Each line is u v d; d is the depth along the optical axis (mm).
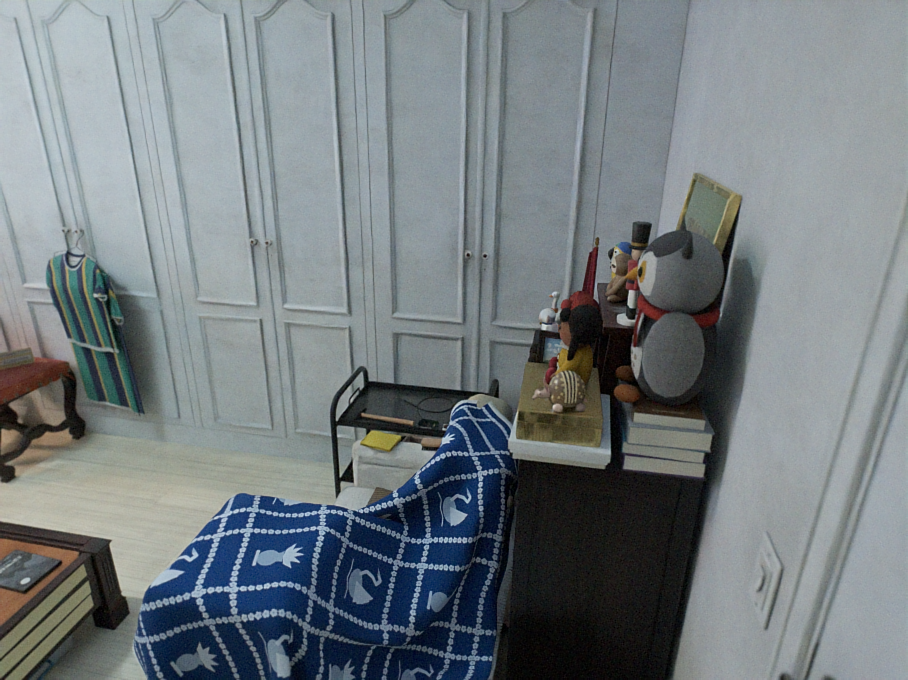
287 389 2914
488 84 2230
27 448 3123
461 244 2461
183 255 2761
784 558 828
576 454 1180
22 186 2801
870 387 614
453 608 1556
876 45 690
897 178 620
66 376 3093
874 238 657
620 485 1266
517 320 2545
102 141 2634
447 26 2187
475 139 2311
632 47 2092
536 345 1685
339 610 1346
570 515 1327
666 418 1145
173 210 2687
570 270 2408
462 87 2247
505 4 2124
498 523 1582
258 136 2482
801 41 932
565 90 2185
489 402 1915
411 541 1588
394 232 2514
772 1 1098
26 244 2916
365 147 2409
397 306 2635
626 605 1385
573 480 1285
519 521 1347
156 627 1254
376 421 2432
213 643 1256
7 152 2752
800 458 803
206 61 2413
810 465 770
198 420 3098
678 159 1971
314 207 2546
